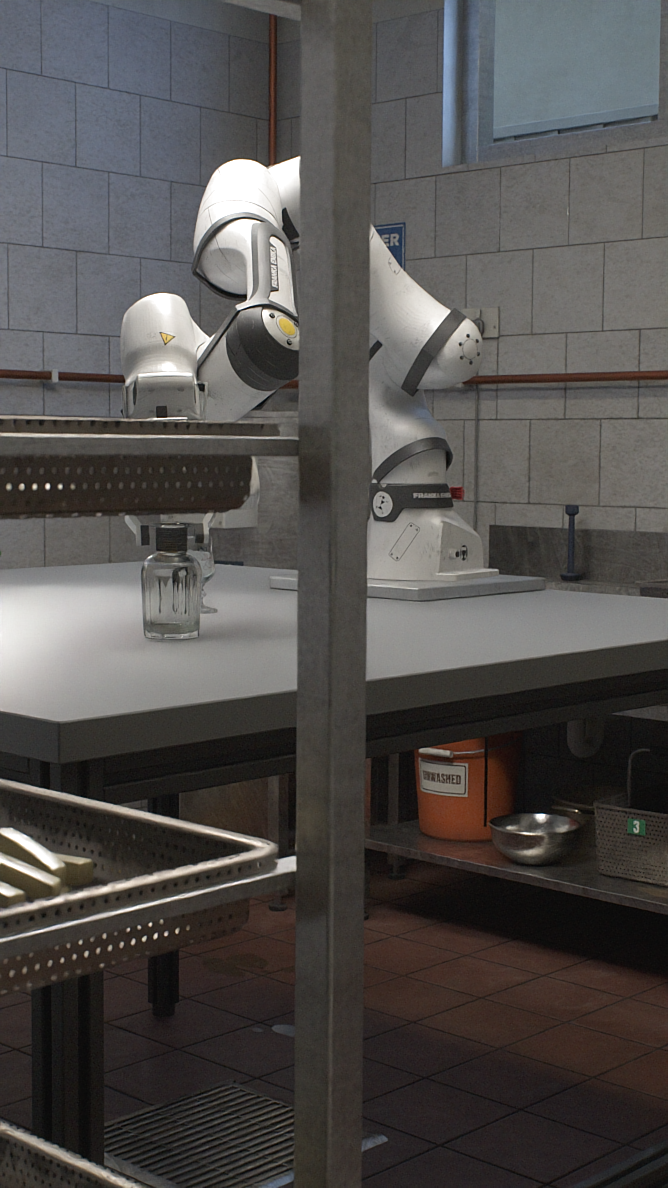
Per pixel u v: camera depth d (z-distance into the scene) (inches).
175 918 33.29
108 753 53.99
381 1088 113.02
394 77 173.77
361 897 34.14
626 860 137.41
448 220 170.06
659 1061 118.40
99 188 169.55
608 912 156.33
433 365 97.16
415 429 99.55
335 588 33.05
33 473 30.12
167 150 175.48
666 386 154.09
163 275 176.16
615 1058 118.92
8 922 29.69
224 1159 101.47
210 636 76.29
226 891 32.88
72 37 166.03
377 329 97.53
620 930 150.52
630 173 155.42
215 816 163.20
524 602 94.29
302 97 32.81
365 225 32.99
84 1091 55.00
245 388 78.99
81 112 167.38
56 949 33.49
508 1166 100.91
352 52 32.43
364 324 33.14
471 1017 127.24
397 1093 112.17
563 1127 106.77
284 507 156.58
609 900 134.14
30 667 65.23
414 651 71.29
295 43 182.89
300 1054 34.32
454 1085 113.65
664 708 130.10
